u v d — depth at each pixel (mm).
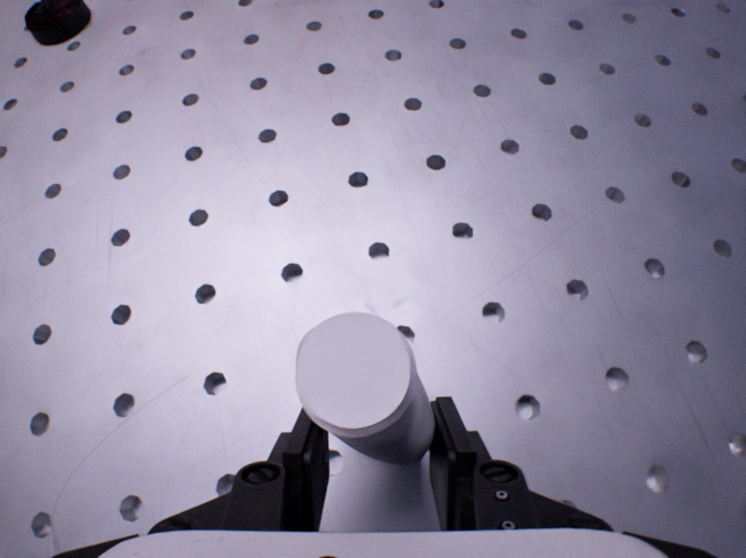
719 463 186
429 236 238
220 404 204
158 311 224
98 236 244
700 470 185
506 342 213
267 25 314
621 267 228
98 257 238
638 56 294
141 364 213
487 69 289
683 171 252
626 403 199
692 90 280
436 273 229
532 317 218
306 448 106
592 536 64
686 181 253
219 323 221
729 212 240
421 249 235
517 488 89
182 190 255
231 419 201
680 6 319
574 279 226
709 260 228
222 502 92
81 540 179
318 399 74
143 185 257
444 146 263
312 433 115
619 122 269
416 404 96
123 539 81
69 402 205
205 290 236
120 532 181
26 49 319
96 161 267
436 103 277
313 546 63
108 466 193
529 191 248
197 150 272
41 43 319
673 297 220
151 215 248
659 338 211
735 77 286
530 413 210
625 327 214
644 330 213
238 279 230
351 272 230
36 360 214
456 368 209
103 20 328
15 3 349
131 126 278
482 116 272
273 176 257
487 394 203
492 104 276
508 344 213
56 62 309
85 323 222
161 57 304
